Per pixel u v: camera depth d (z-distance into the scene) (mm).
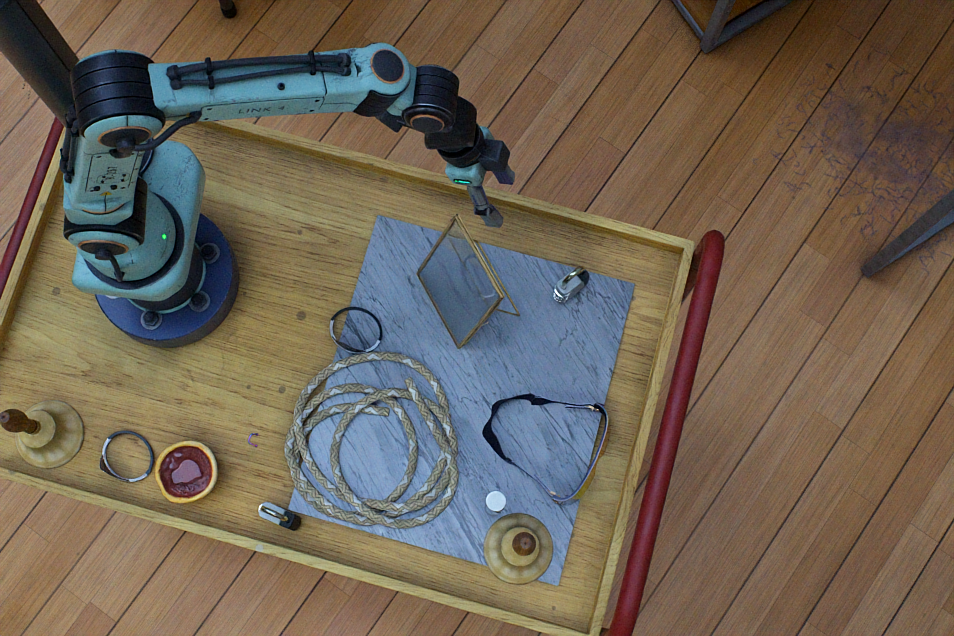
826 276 2475
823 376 2431
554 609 1495
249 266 1585
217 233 1546
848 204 2508
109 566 2345
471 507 1518
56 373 1554
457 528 1512
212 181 1609
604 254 1591
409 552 1508
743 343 2444
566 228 1598
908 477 2389
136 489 1523
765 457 2396
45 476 1526
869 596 2340
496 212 1291
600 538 1513
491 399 1547
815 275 2475
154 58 2569
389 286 1578
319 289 1579
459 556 1505
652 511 1390
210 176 1611
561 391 1549
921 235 2224
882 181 2518
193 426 1540
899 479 2388
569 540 1510
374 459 1530
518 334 1565
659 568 2350
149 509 1516
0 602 2330
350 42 2578
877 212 2504
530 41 2581
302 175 1612
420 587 1475
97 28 2582
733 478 2387
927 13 2599
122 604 2330
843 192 2513
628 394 1552
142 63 1013
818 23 2593
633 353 1563
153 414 1543
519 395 1530
